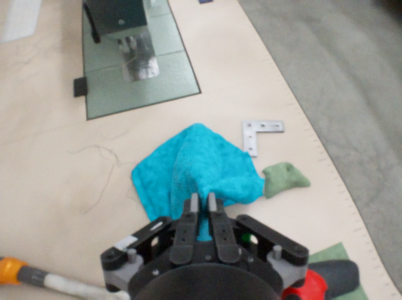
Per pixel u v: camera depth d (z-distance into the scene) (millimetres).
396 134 1246
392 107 1326
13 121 412
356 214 323
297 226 319
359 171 1161
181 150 324
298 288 157
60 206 341
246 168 343
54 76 456
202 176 253
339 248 303
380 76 1433
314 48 1546
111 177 359
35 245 317
